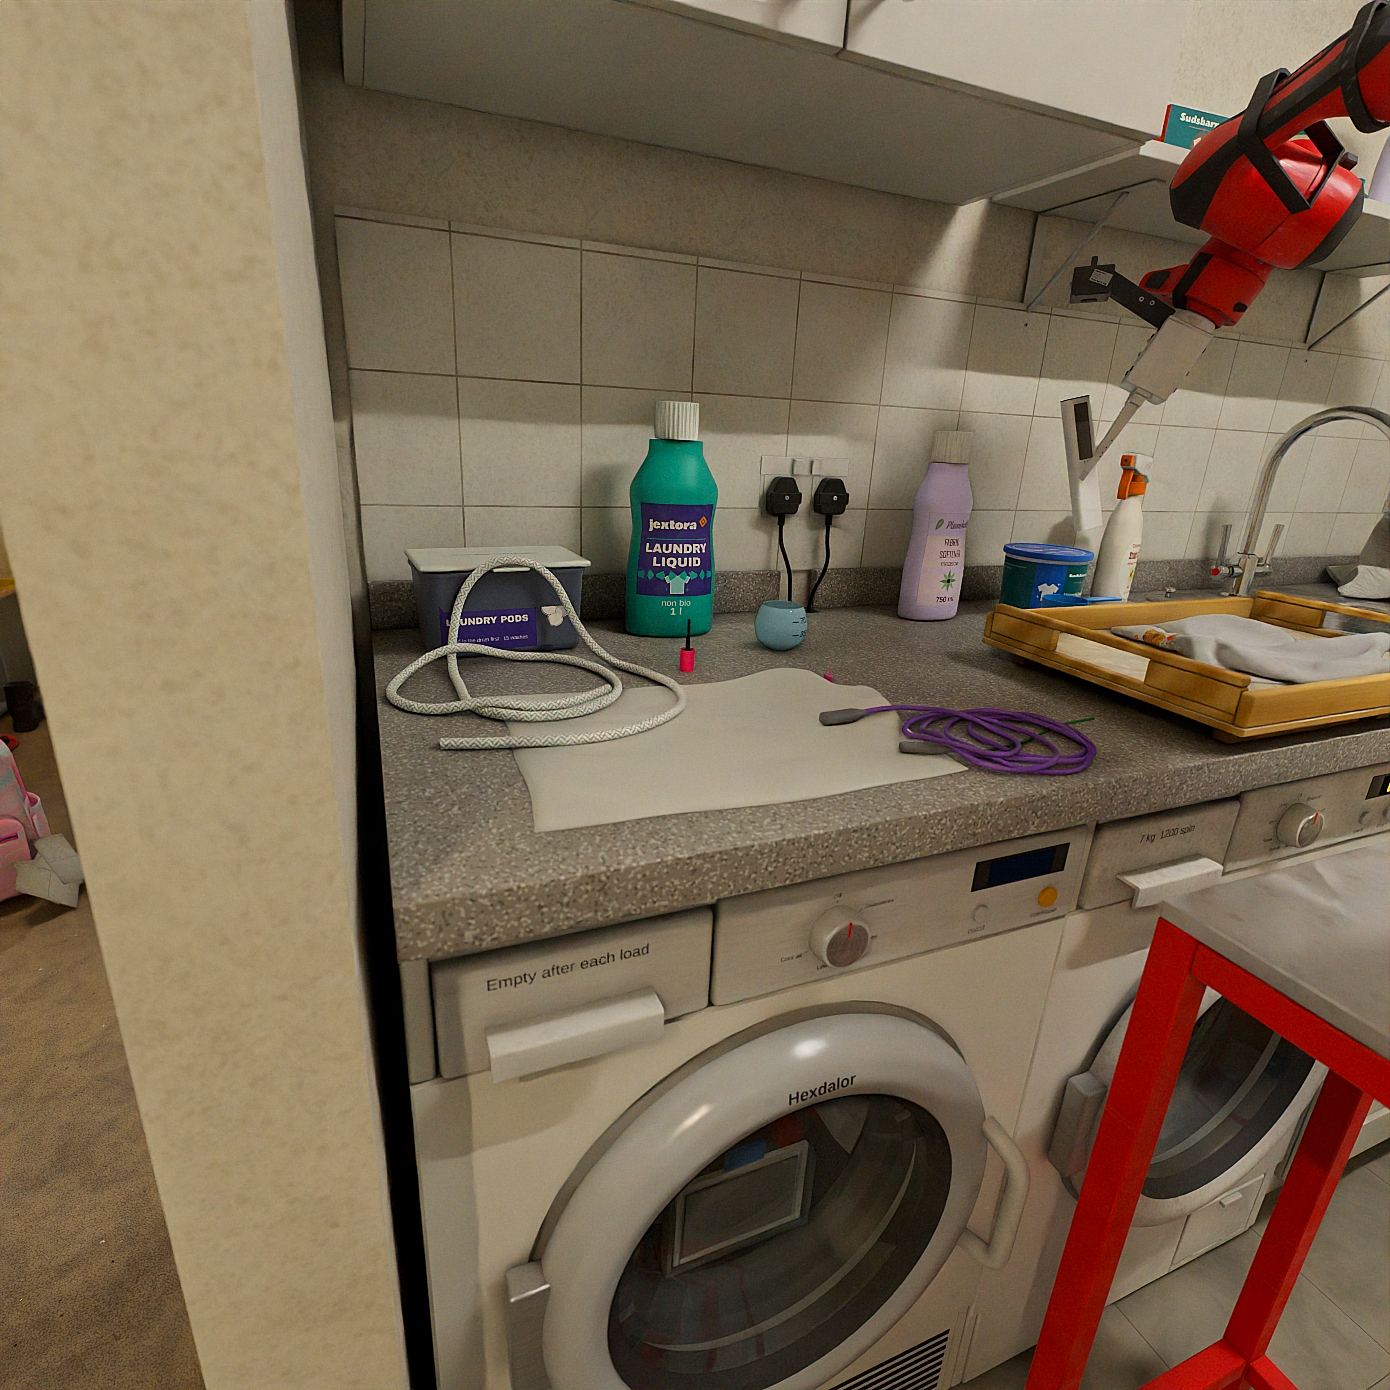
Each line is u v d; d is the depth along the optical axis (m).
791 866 0.518
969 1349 0.958
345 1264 0.444
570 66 0.715
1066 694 0.831
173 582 0.306
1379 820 0.919
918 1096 0.664
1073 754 0.658
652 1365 0.671
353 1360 0.469
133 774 0.322
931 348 1.130
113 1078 1.372
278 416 0.302
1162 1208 0.930
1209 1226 1.122
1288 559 1.596
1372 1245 1.190
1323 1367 1.027
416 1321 1.028
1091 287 0.960
